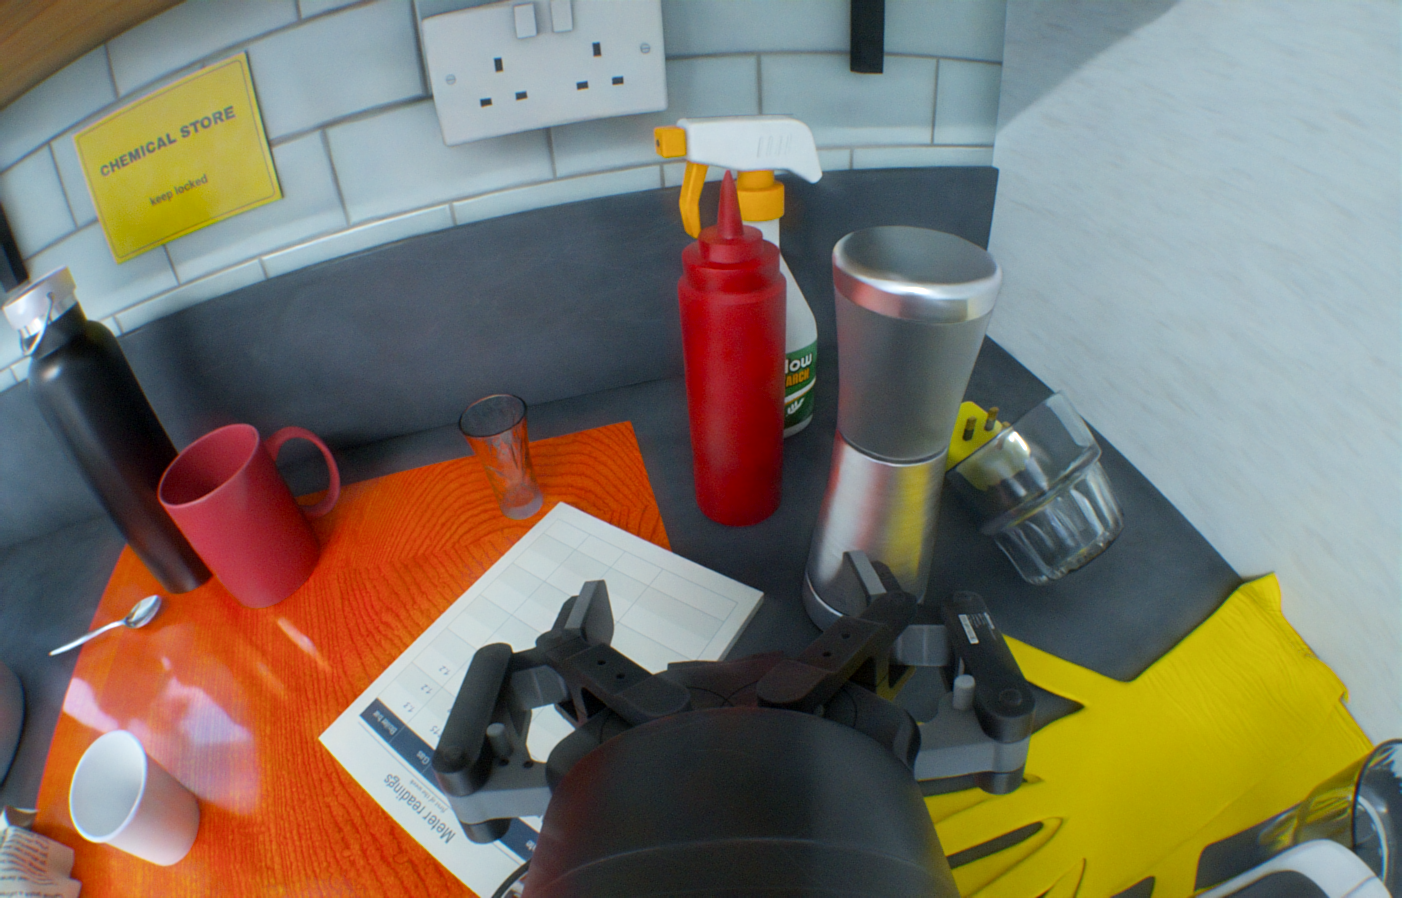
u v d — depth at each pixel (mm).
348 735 266
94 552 375
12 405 313
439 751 125
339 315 398
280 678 298
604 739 129
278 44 277
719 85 389
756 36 371
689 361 320
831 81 405
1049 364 484
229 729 268
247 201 330
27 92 200
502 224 399
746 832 70
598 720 136
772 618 331
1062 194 412
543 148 385
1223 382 312
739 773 81
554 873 73
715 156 315
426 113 344
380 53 308
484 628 320
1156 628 298
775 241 362
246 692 288
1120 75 315
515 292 433
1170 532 353
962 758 119
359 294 394
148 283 332
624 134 395
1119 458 414
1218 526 334
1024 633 309
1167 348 354
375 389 444
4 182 226
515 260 418
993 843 224
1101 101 340
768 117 322
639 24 319
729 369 308
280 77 291
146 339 346
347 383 432
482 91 318
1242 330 288
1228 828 198
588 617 188
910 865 69
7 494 350
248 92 286
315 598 346
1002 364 518
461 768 119
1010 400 475
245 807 233
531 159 387
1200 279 311
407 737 267
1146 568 333
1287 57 192
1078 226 407
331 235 371
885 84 415
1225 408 314
